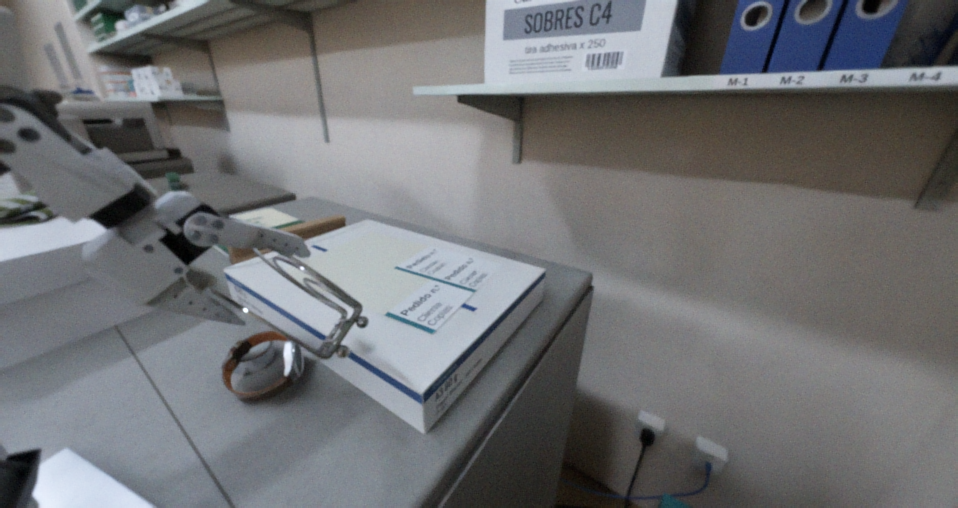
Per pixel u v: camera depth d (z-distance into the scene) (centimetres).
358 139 151.6
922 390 69.8
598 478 130.0
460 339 37.5
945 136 58.4
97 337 46.8
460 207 128.6
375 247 61.4
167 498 27.7
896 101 60.3
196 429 33.6
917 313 66.8
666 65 55.1
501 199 116.4
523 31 64.0
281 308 44.3
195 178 135.3
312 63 154.1
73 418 34.8
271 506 27.2
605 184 94.4
